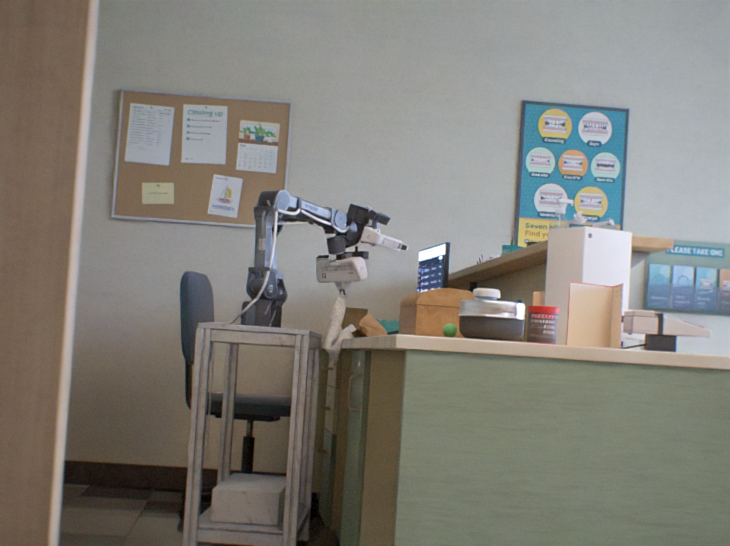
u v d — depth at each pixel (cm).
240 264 691.6
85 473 679.3
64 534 502.8
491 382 316.1
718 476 319.5
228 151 692.7
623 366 318.9
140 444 682.9
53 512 111.8
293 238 694.5
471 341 315.8
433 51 705.4
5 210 112.0
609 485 317.2
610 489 317.2
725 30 719.0
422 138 702.6
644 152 712.0
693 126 714.9
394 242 478.3
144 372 684.9
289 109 696.3
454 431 314.9
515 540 314.8
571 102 710.1
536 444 316.3
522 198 703.9
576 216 476.6
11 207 112.0
